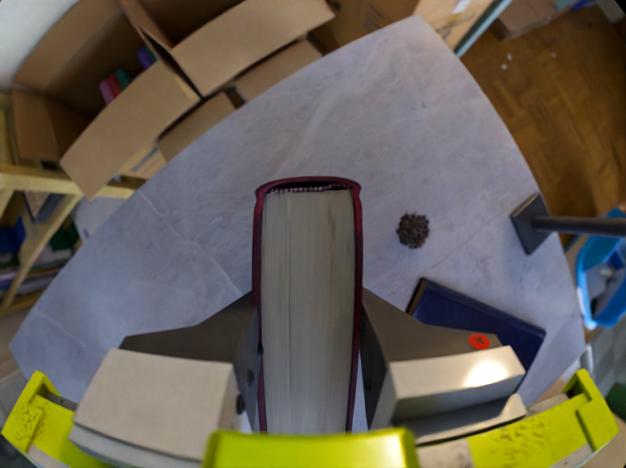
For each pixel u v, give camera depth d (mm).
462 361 67
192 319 339
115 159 580
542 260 323
